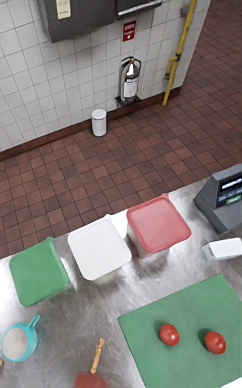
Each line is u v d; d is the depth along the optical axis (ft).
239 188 2.660
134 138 7.818
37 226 6.606
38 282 2.283
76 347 2.444
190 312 2.411
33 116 7.142
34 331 2.431
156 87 7.923
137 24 5.792
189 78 9.111
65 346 2.464
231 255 2.459
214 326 2.312
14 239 6.503
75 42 5.638
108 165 7.370
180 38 6.580
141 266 2.784
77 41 5.634
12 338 2.489
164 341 2.212
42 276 2.309
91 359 2.366
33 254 2.449
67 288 2.723
